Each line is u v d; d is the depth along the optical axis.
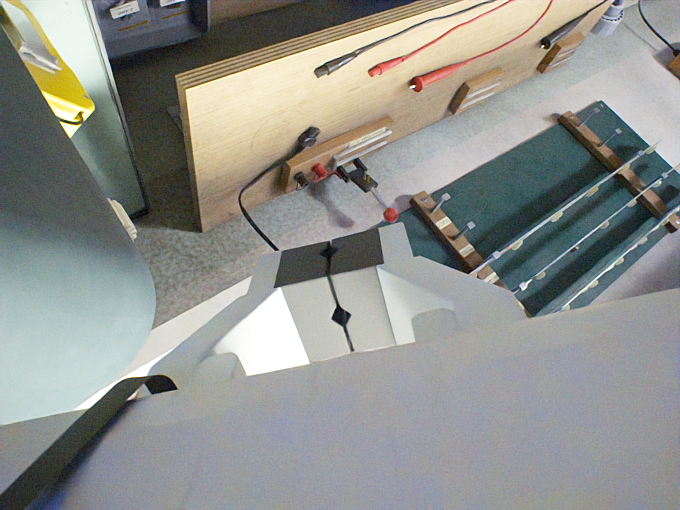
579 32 0.883
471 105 0.804
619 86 0.990
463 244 0.689
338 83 0.530
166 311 0.568
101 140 0.477
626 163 0.792
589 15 0.841
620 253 0.732
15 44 0.261
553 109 0.906
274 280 0.082
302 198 0.685
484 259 0.700
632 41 1.084
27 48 0.263
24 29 0.272
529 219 0.756
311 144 0.583
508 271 0.700
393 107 0.665
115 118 0.465
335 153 0.635
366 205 0.704
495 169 0.789
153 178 0.646
